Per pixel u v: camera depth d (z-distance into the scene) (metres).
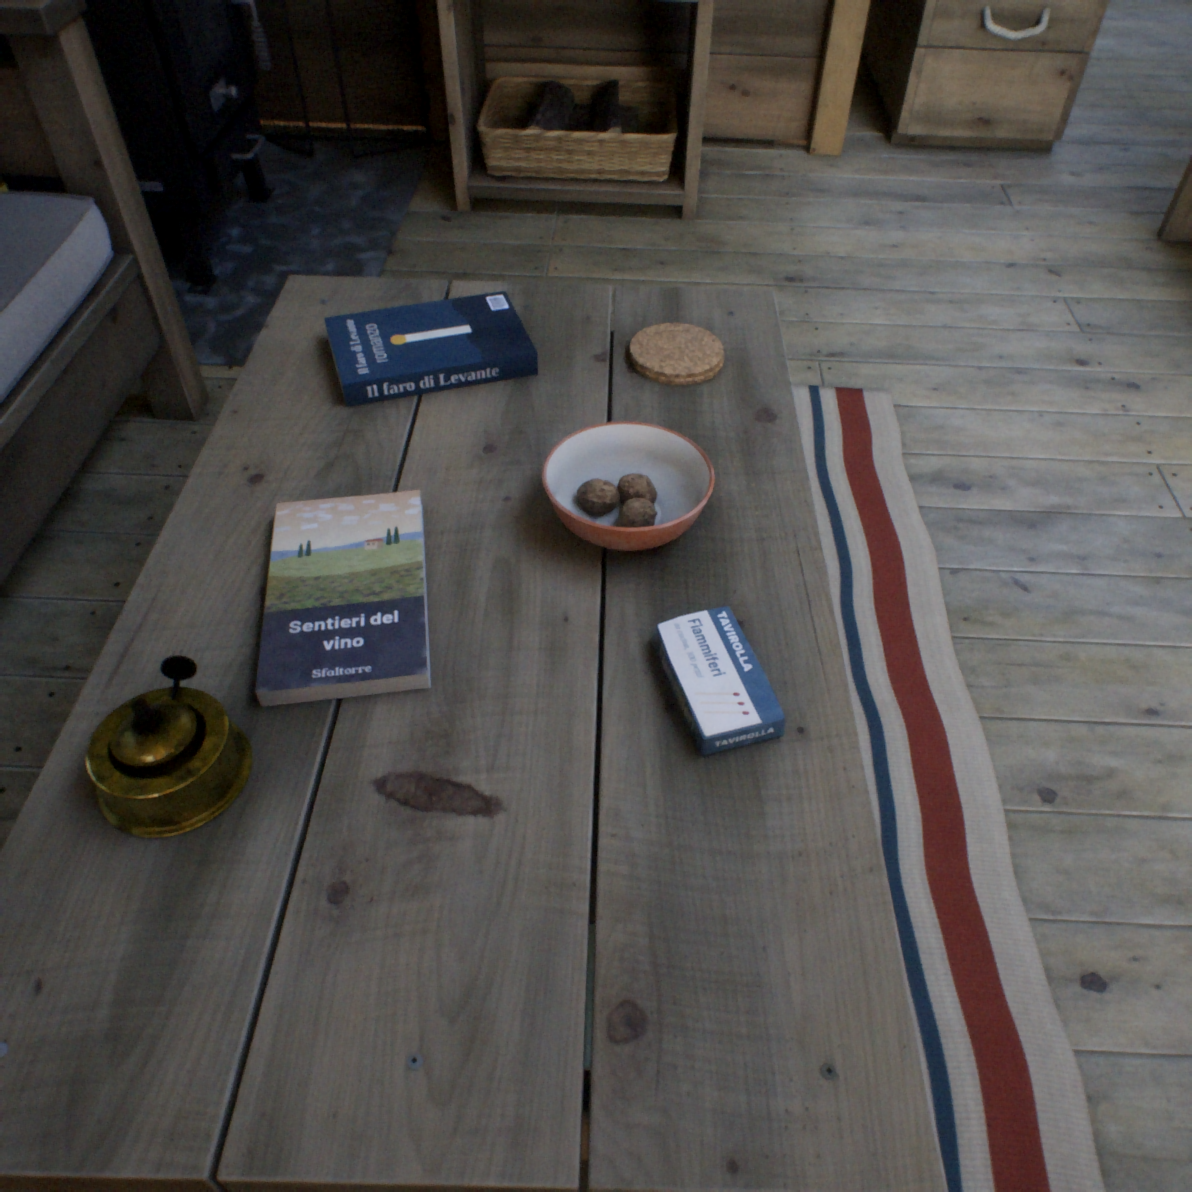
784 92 2.414
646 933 0.573
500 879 0.594
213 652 0.713
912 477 1.584
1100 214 2.273
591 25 2.321
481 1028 0.533
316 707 0.681
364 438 0.893
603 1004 0.543
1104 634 1.354
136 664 0.704
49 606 1.345
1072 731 1.237
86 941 0.561
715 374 0.977
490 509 0.829
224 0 1.864
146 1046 0.522
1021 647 1.333
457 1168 0.486
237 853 0.602
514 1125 0.500
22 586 1.370
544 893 0.589
